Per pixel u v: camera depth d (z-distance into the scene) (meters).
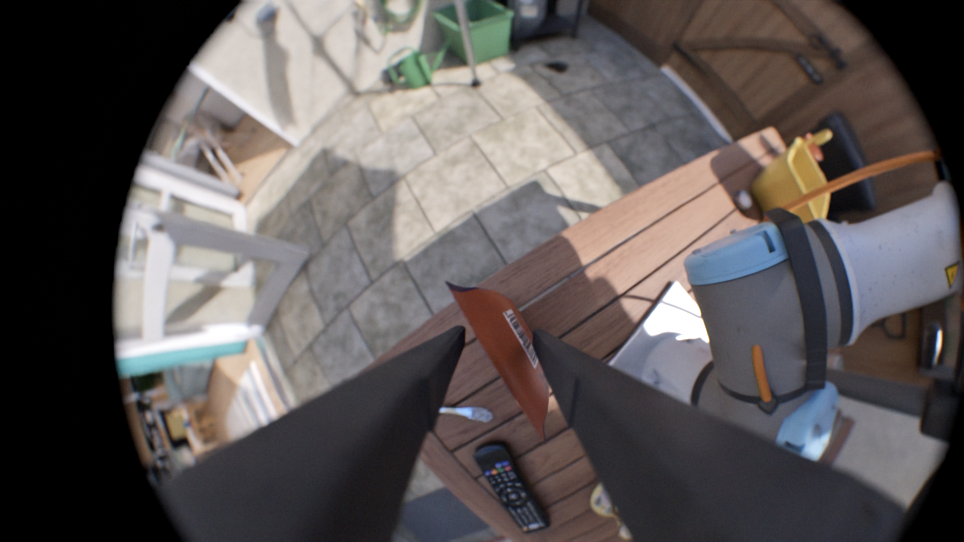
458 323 0.265
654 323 0.275
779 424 0.093
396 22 0.554
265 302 0.763
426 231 0.962
